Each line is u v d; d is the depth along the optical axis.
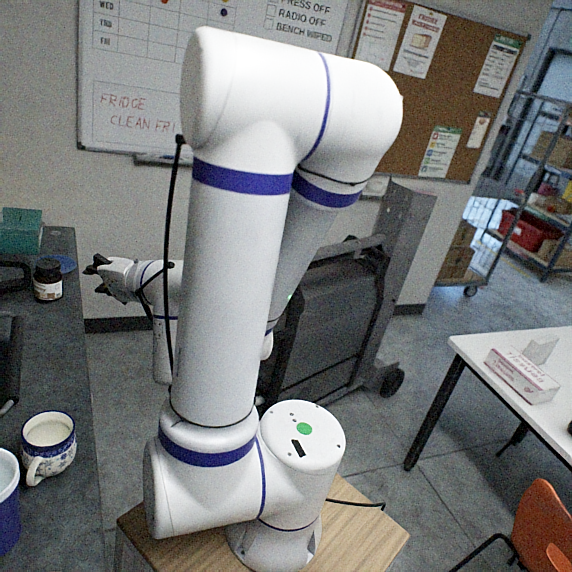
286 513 0.846
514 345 1.994
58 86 1.937
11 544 0.748
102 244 2.357
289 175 0.605
